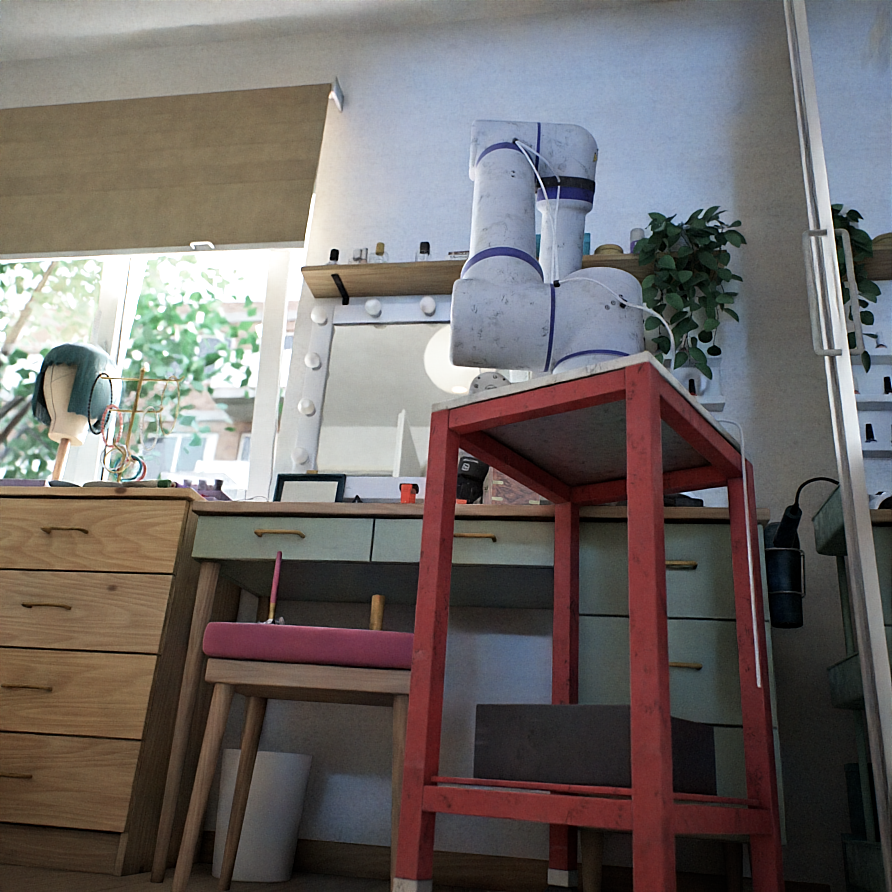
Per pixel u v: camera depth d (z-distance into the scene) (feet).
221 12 9.731
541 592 6.266
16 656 6.125
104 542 6.360
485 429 4.717
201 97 9.411
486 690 6.768
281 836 5.827
